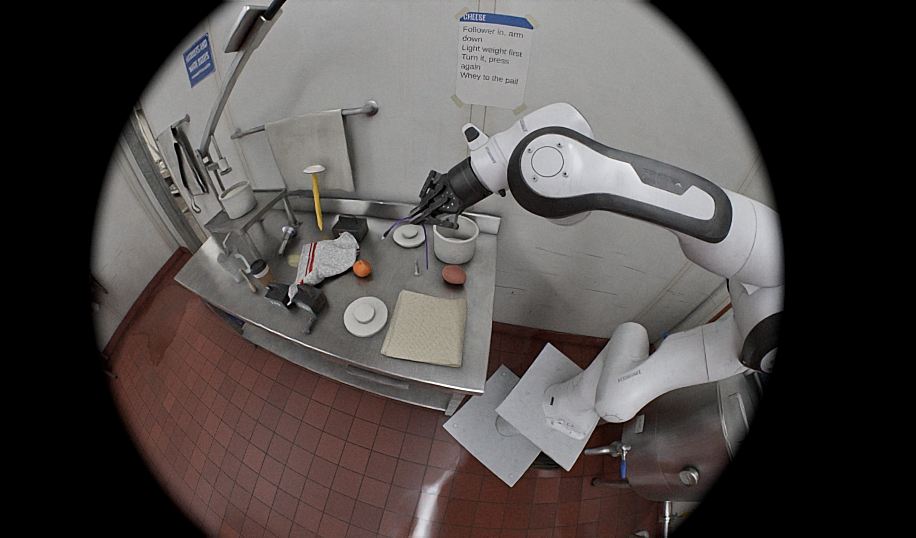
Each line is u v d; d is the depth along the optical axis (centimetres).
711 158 38.4
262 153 82.7
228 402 102.8
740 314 14.0
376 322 61.4
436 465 96.4
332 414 111.3
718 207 10.4
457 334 58.8
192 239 192.0
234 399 105.3
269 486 74.7
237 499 62.4
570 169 17.0
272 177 93.2
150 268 150.5
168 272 178.1
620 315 112.9
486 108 58.6
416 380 52.8
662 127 41.9
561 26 33.0
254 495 68.0
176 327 131.5
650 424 56.8
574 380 52.6
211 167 58.0
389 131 70.4
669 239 69.0
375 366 54.4
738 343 14.4
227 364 120.7
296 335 58.4
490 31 39.7
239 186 71.9
